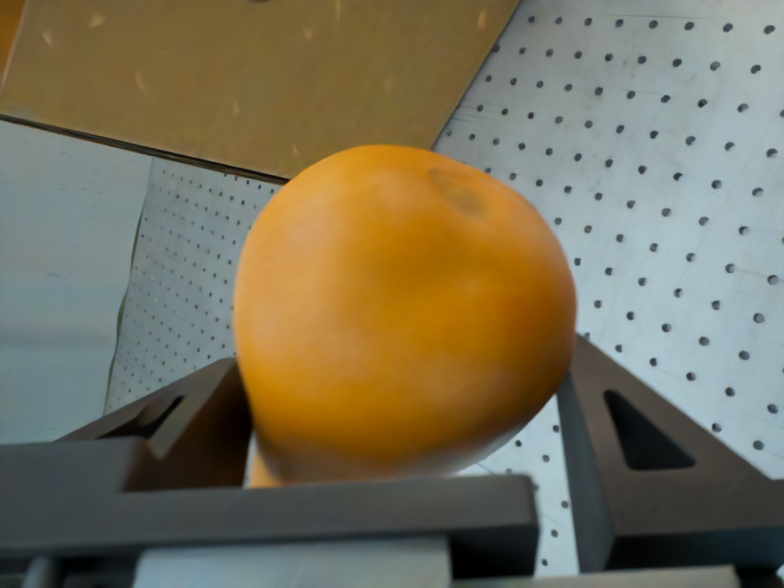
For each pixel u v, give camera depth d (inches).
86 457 3.43
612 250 17.01
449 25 18.00
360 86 17.49
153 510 3.14
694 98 15.74
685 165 15.83
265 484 5.39
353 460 4.09
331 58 16.26
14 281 30.96
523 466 18.52
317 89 16.65
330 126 17.79
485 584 2.99
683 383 15.64
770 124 14.57
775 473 14.21
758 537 3.76
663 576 2.92
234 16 13.90
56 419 35.01
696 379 15.44
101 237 33.85
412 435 3.76
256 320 3.92
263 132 16.50
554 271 4.12
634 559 3.99
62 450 3.48
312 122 17.29
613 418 4.74
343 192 3.90
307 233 3.80
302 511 3.05
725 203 15.17
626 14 16.99
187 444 4.07
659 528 3.73
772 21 14.61
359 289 3.61
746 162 14.89
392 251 3.65
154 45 13.23
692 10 15.84
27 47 11.76
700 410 15.35
